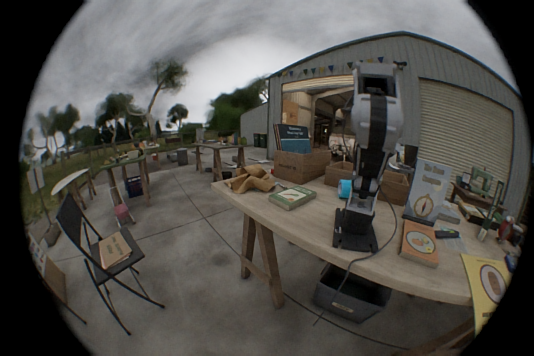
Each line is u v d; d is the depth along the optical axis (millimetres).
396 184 511
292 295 794
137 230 1166
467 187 672
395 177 696
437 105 1624
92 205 1242
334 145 4556
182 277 815
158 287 648
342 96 6979
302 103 6309
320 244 341
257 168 708
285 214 485
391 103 144
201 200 2112
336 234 361
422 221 352
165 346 252
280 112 4664
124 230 606
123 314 280
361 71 156
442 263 167
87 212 1020
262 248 627
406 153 1554
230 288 820
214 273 929
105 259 326
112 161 1276
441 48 885
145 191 1683
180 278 800
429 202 330
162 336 308
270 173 951
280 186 735
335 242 331
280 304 699
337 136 4864
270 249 635
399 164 1496
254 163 4723
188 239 1256
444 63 1029
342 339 422
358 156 275
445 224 305
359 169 314
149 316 395
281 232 419
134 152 1427
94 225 887
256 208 517
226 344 407
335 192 671
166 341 289
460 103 1118
